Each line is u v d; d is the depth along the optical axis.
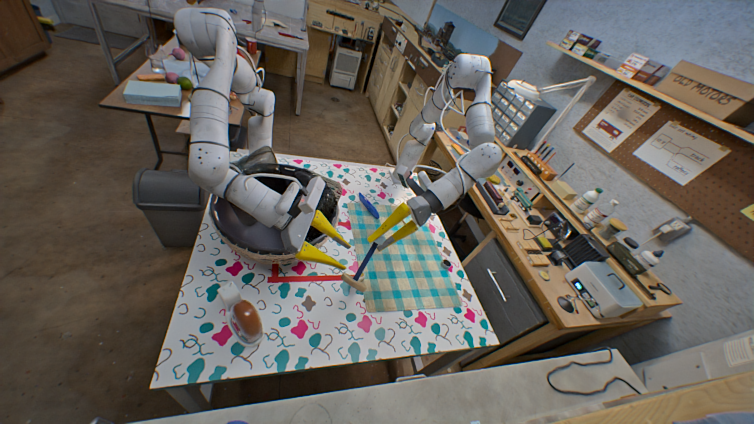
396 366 1.478
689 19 1.242
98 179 1.798
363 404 0.563
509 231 1.331
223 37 0.558
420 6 3.804
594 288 1.081
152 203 1.331
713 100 1.033
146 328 1.291
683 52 1.253
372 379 1.401
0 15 2.138
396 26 3.133
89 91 2.413
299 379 1.314
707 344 0.883
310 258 0.594
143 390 1.135
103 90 2.477
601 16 1.595
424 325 0.873
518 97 1.689
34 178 1.678
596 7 1.625
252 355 0.685
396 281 0.960
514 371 0.704
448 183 0.678
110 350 1.198
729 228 1.076
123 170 1.905
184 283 0.763
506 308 1.280
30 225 1.476
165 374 0.613
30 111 2.057
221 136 0.534
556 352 1.603
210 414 0.488
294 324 0.766
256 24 2.416
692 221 1.188
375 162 2.874
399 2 4.559
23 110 2.045
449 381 0.642
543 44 1.946
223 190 0.564
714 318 1.110
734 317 1.062
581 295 1.037
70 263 1.398
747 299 1.036
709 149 1.141
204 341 0.678
